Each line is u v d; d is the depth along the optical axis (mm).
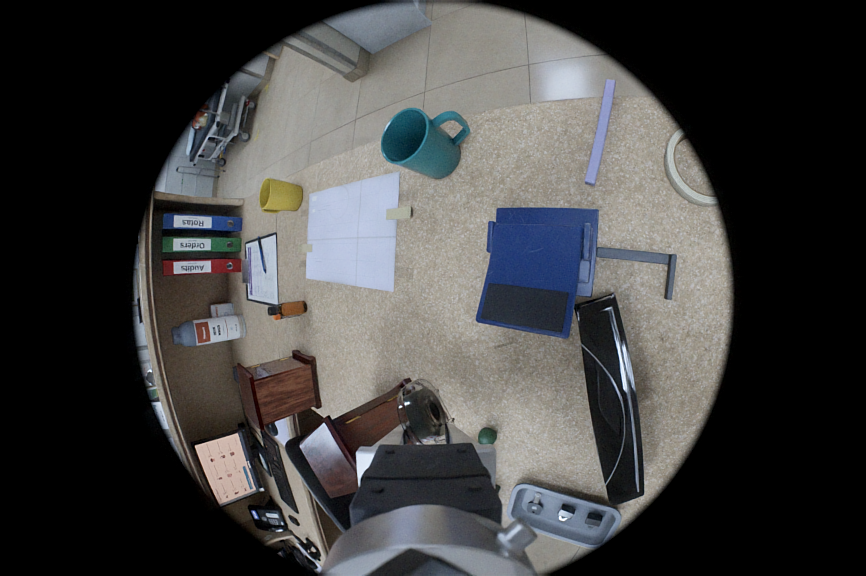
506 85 1006
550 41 848
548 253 254
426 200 399
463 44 1085
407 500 93
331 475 321
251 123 2827
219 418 1087
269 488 1210
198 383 998
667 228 225
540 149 295
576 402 299
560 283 242
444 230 387
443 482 109
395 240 440
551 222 295
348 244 511
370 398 520
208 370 1044
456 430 232
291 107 2122
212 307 955
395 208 434
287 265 672
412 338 440
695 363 215
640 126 222
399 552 50
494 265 284
